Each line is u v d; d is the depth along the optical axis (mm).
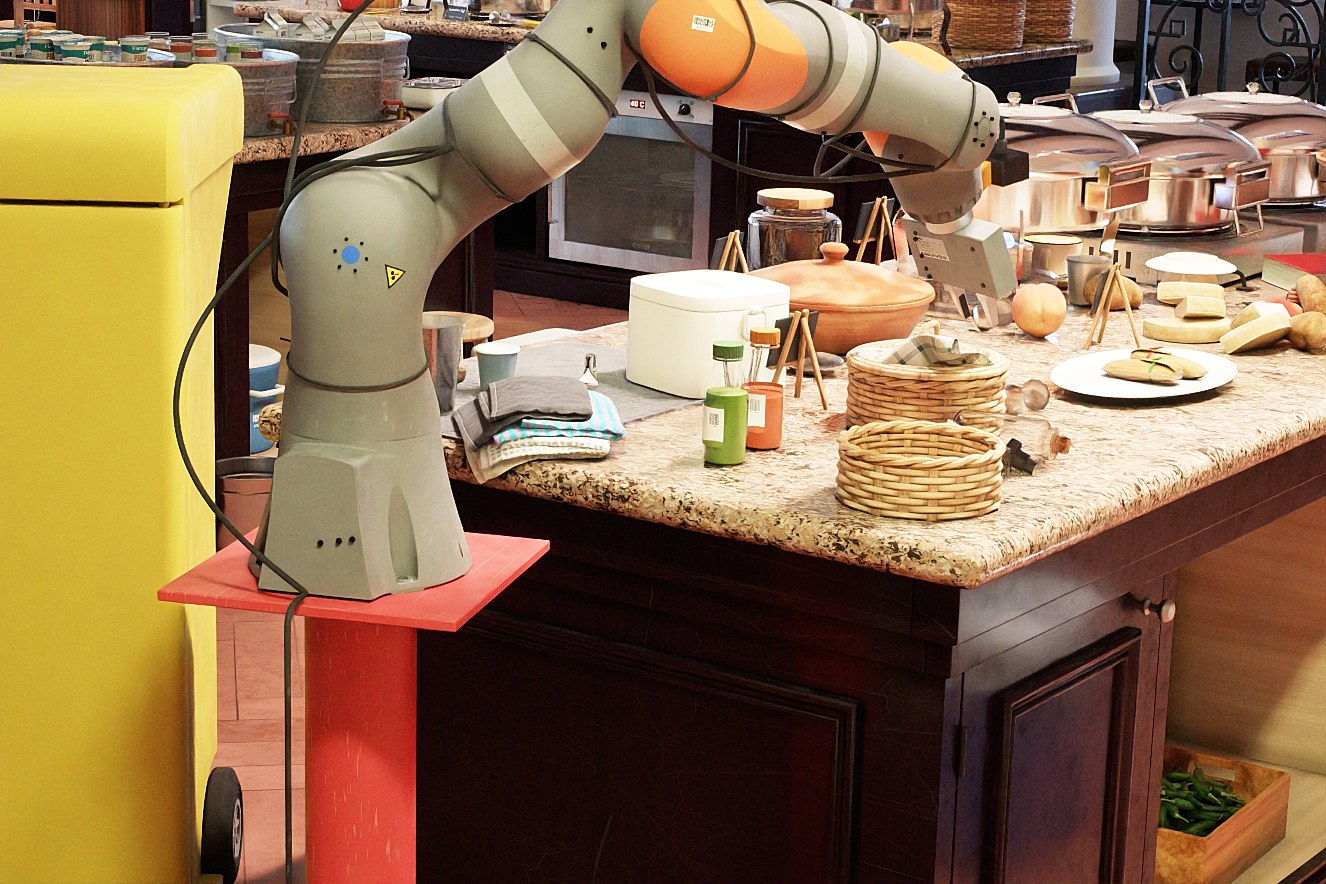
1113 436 3600
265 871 4455
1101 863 3603
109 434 3710
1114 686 3547
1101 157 4349
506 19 9384
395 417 2871
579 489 3339
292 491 2837
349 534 2832
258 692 5326
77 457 3715
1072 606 3381
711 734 3375
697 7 2764
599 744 3483
